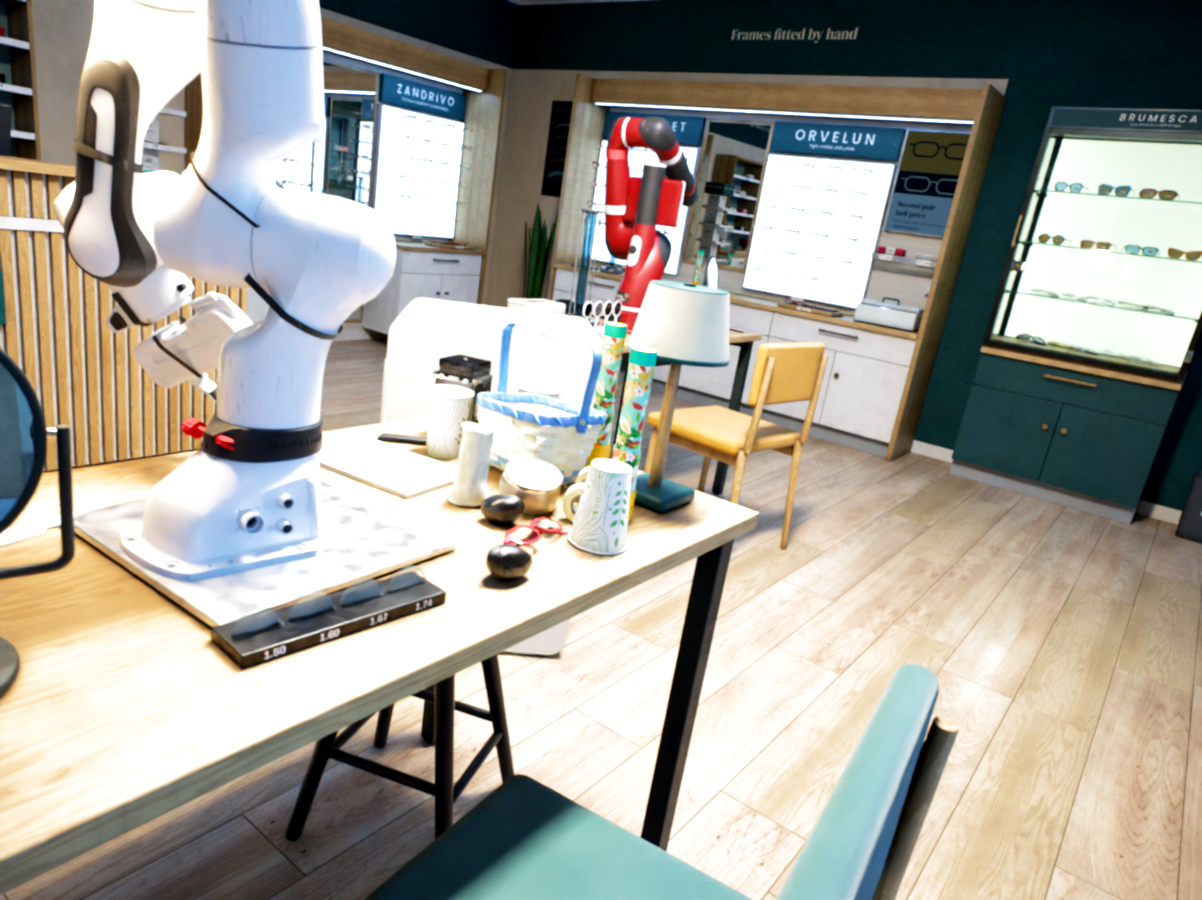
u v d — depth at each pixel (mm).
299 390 884
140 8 825
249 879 1405
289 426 889
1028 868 1694
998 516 4056
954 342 4883
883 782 575
